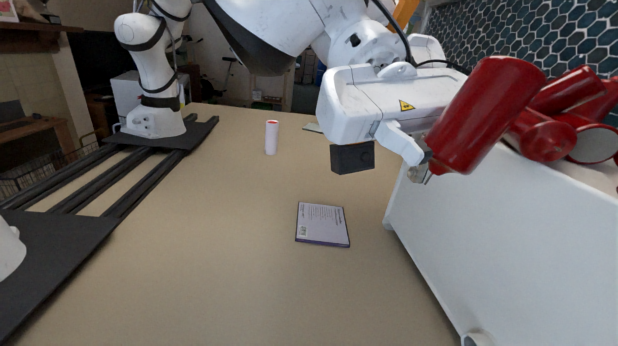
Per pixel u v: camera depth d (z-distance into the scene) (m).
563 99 0.334
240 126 1.192
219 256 0.483
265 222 0.587
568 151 0.267
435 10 1.218
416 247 0.496
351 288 0.451
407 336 0.385
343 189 0.766
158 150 0.865
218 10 0.279
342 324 0.390
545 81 0.179
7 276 0.363
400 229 0.559
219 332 0.360
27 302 0.334
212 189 0.687
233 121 1.249
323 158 0.960
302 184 0.765
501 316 0.313
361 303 0.426
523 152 0.284
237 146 0.973
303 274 0.467
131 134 0.875
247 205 0.639
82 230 0.457
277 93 4.542
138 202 0.590
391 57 0.290
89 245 0.429
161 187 0.668
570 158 0.295
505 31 0.799
